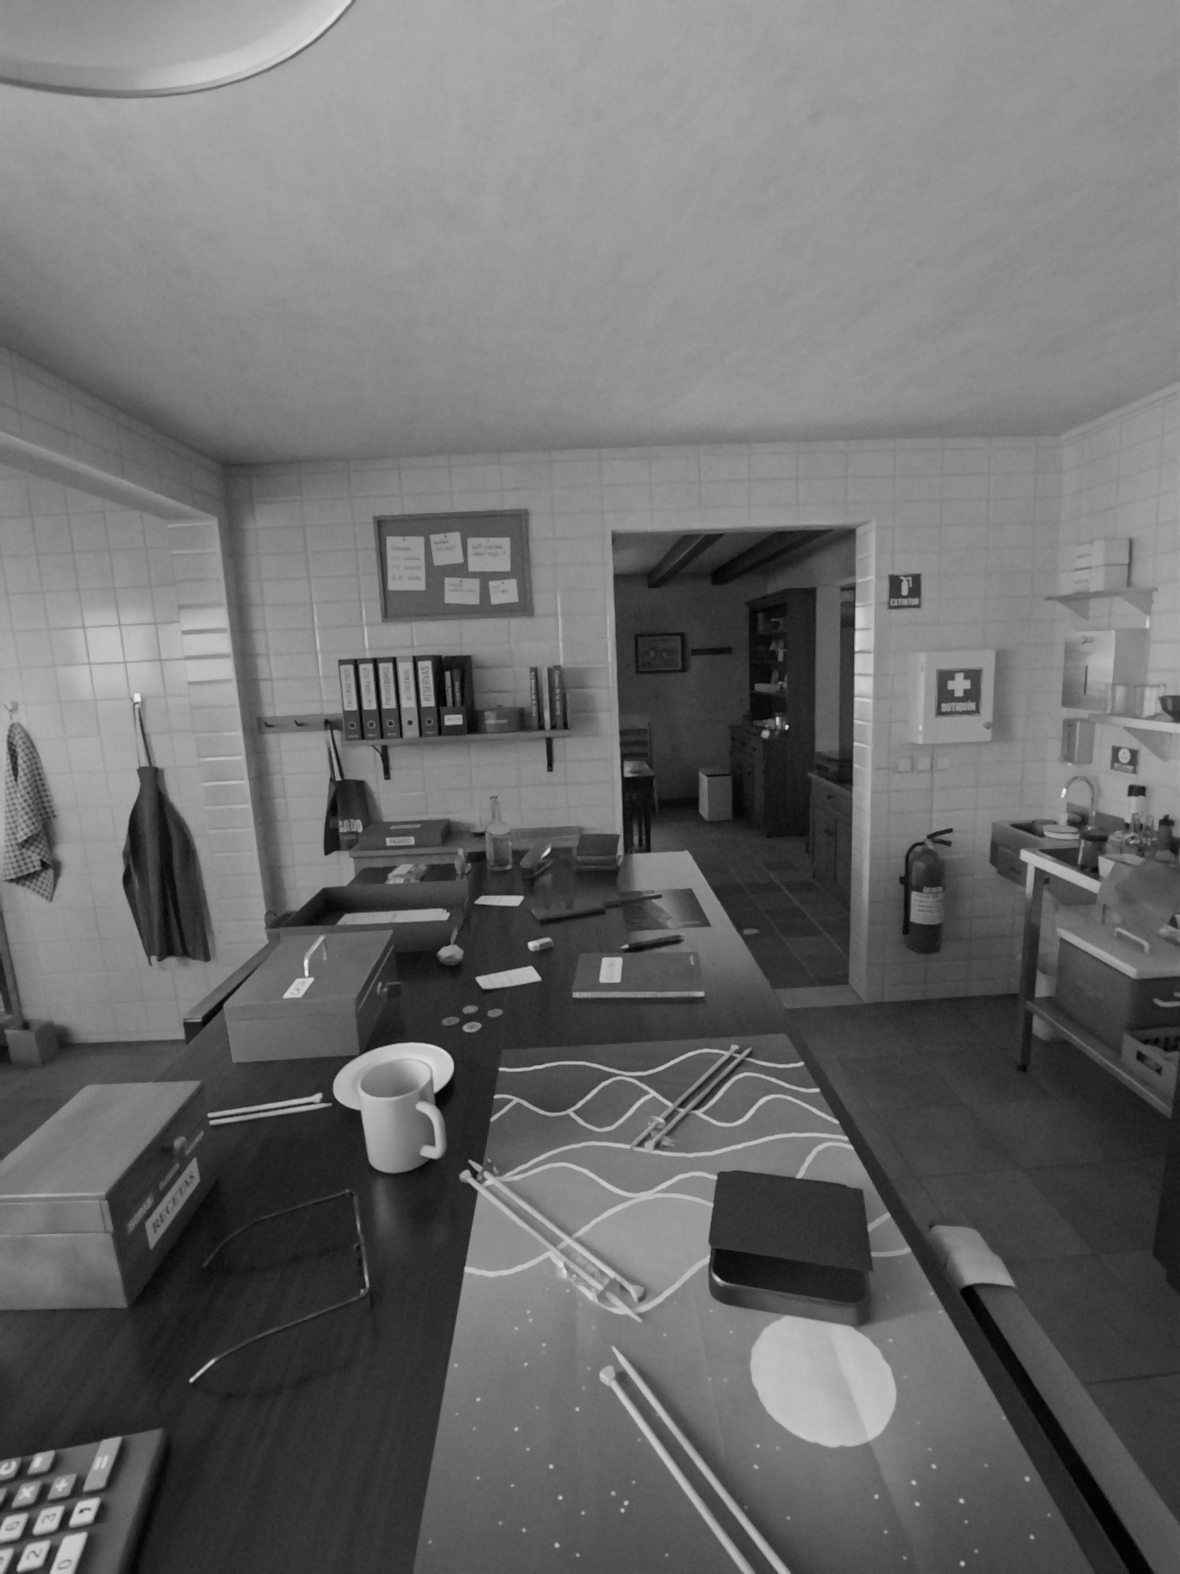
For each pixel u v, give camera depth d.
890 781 3.124
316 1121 0.845
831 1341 0.541
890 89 1.044
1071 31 0.939
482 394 2.229
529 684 3.010
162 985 3.191
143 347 1.771
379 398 2.217
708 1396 0.504
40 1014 3.200
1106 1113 2.428
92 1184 0.584
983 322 1.848
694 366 2.083
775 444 2.873
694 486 2.893
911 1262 0.609
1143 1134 2.310
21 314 1.564
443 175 1.203
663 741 7.706
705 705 7.651
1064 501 2.920
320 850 3.106
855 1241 0.568
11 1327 0.576
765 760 6.240
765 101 1.064
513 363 2.006
